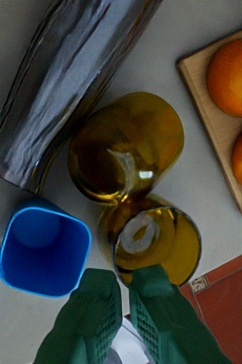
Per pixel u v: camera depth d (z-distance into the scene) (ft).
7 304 1.543
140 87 1.547
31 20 1.442
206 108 1.552
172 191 1.620
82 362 0.651
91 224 1.571
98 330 0.666
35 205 1.217
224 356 0.608
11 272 1.274
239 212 1.688
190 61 1.519
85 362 0.661
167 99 1.573
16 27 1.435
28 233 1.519
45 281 1.309
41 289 1.252
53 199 1.532
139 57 1.533
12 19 1.429
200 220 1.658
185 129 1.601
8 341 1.560
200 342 0.633
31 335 1.576
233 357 5.201
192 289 4.973
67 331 0.668
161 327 0.657
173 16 1.540
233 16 1.586
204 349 0.624
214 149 1.608
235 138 1.589
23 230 1.514
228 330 5.139
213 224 1.671
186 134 1.604
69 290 1.246
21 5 1.429
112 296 0.729
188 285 4.961
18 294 1.547
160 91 1.564
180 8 1.541
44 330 1.584
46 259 1.450
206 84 1.541
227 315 5.110
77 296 0.731
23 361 1.581
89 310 0.695
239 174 1.563
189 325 0.665
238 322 5.154
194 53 1.530
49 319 1.582
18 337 1.566
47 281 1.312
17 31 1.437
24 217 1.509
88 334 0.651
